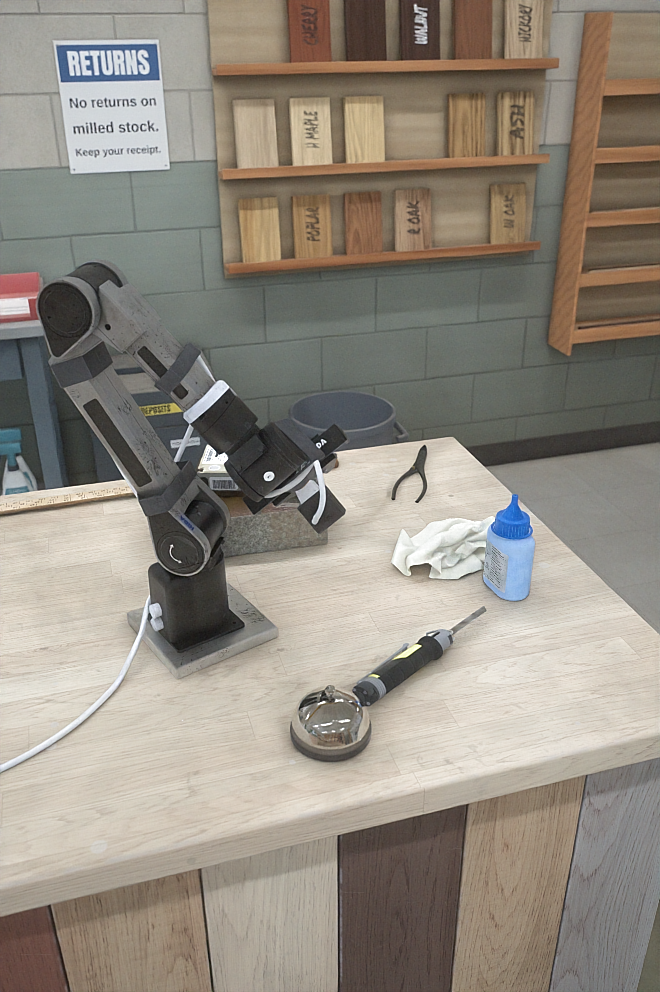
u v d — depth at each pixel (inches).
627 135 122.16
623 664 39.95
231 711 37.42
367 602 44.50
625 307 134.56
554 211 124.78
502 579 44.03
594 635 41.89
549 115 118.35
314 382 126.19
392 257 117.15
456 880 38.72
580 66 116.10
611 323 131.49
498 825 37.83
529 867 39.79
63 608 44.29
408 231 117.82
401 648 40.49
